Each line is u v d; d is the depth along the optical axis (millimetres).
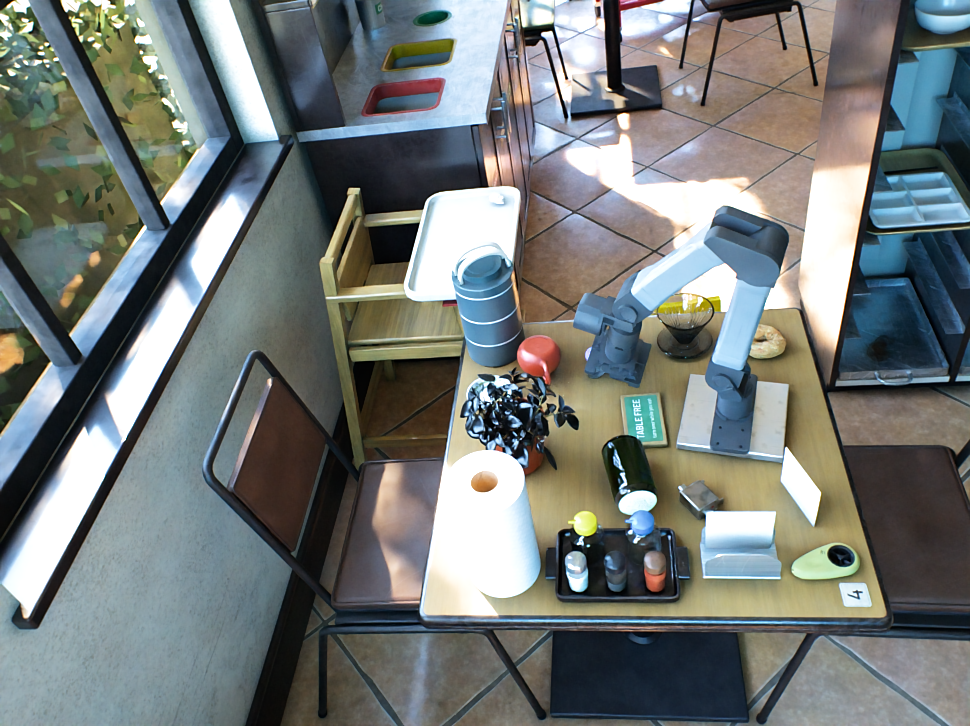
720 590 1298
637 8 4945
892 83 1783
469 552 1288
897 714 1800
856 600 1250
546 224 3409
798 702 1852
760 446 1472
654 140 3772
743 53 4278
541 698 1950
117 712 1419
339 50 2645
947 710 1790
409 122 2248
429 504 1838
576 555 1289
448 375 2827
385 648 2109
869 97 1902
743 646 1966
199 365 1745
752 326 1352
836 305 2290
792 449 1477
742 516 1285
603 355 1570
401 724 1960
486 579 1320
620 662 1959
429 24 2747
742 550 1340
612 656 1973
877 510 1644
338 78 2537
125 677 1446
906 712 1800
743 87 4008
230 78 2102
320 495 2343
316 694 2048
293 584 2133
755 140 3635
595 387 1668
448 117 2227
